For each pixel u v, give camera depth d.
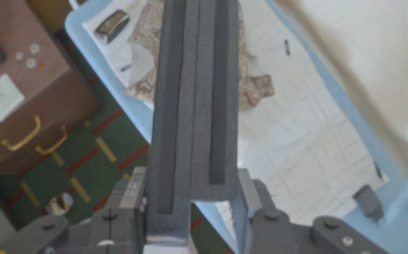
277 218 0.095
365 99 0.619
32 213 1.274
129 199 0.107
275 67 0.564
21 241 0.080
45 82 0.764
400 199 0.567
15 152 1.004
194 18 0.134
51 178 1.302
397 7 0.415
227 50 0.127
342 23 0.536
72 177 1.314
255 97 0.539
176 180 0.117
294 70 0.568
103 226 0.090
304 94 0.565
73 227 0.096
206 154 0.120
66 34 1.341
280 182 0.541
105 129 1.355
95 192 1.319
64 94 0.912
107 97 1.372
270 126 0.550
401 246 0.556
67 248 0.086
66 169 1.315
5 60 0.753
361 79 0.591
